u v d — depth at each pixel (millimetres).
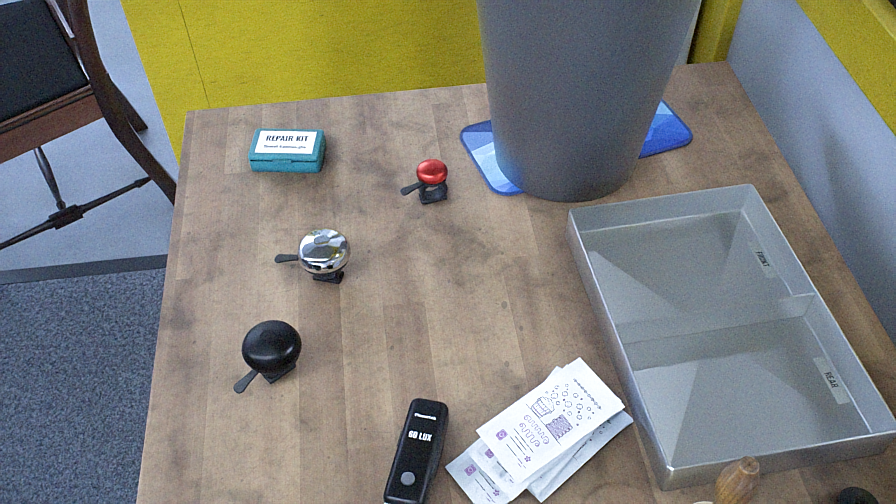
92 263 1947
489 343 795
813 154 1092
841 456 696
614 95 780
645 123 849
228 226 907
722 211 893
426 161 896
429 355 788
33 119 1664
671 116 1003
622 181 918
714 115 1005
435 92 1050
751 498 547
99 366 1757
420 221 903
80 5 1576
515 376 770
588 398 710
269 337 738
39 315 1851
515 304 825
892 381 754
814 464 699
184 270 867
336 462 718
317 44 1645
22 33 1813
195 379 778
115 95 1745
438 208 916
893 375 758
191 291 848
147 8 1513
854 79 942
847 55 951
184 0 1517
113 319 1838
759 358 770
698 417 731
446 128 1004
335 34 1637
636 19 706
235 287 850
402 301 832
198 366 788
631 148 869
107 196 1919
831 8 974
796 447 670
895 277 942
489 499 684
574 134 822
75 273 1928
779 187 921
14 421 1675
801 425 723
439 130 1002
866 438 676
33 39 1798
